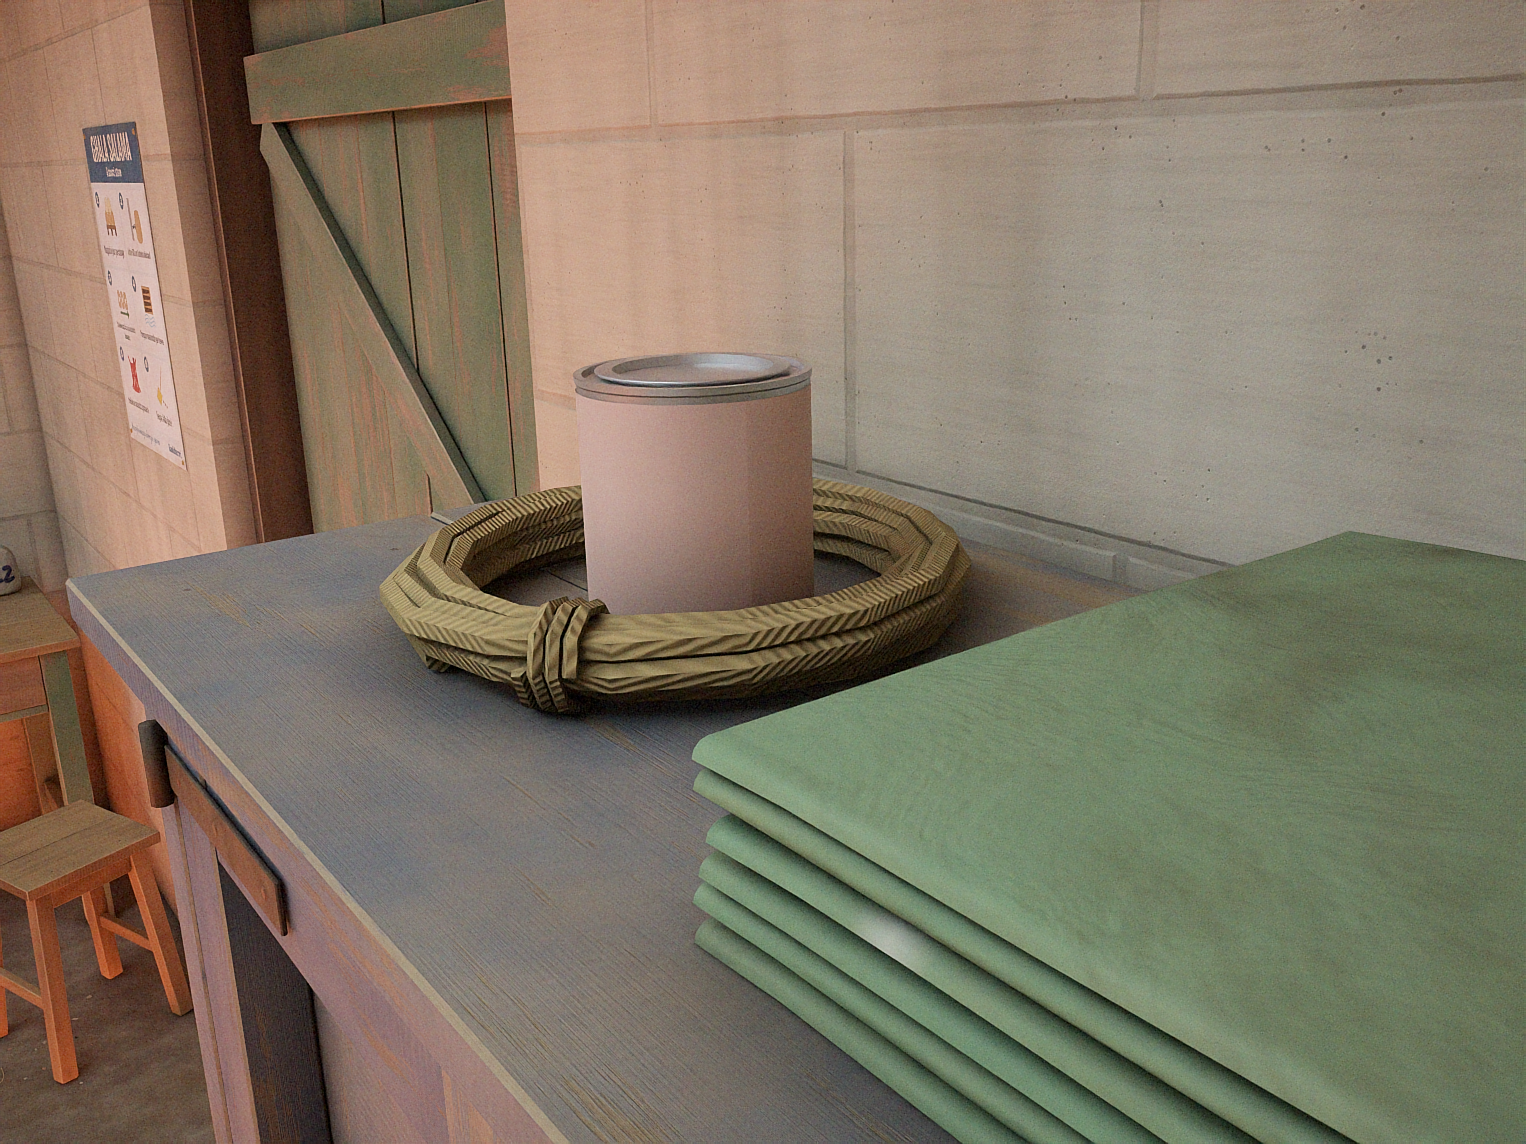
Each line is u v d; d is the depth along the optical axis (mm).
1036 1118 298
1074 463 768
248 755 543
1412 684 402
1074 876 304
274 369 2275
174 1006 3049
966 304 812
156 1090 2811
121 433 2867
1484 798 329
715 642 553
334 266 1977
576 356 1211
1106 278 725
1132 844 316
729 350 1019
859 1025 352
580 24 1100
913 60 809
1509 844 308
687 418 577
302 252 2140
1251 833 318
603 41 1077
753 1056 354
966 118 784
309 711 585
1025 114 748
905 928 328
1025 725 382
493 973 394
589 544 627
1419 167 581
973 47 769
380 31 1685
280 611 717
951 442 845
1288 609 470
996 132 768
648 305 1098
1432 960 267
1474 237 568
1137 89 687
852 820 334
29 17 2817
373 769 528
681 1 984
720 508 589
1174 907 290
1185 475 708
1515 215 554
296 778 522
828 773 357
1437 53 566
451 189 1661
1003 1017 298
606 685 553
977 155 782
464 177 1626
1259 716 382
